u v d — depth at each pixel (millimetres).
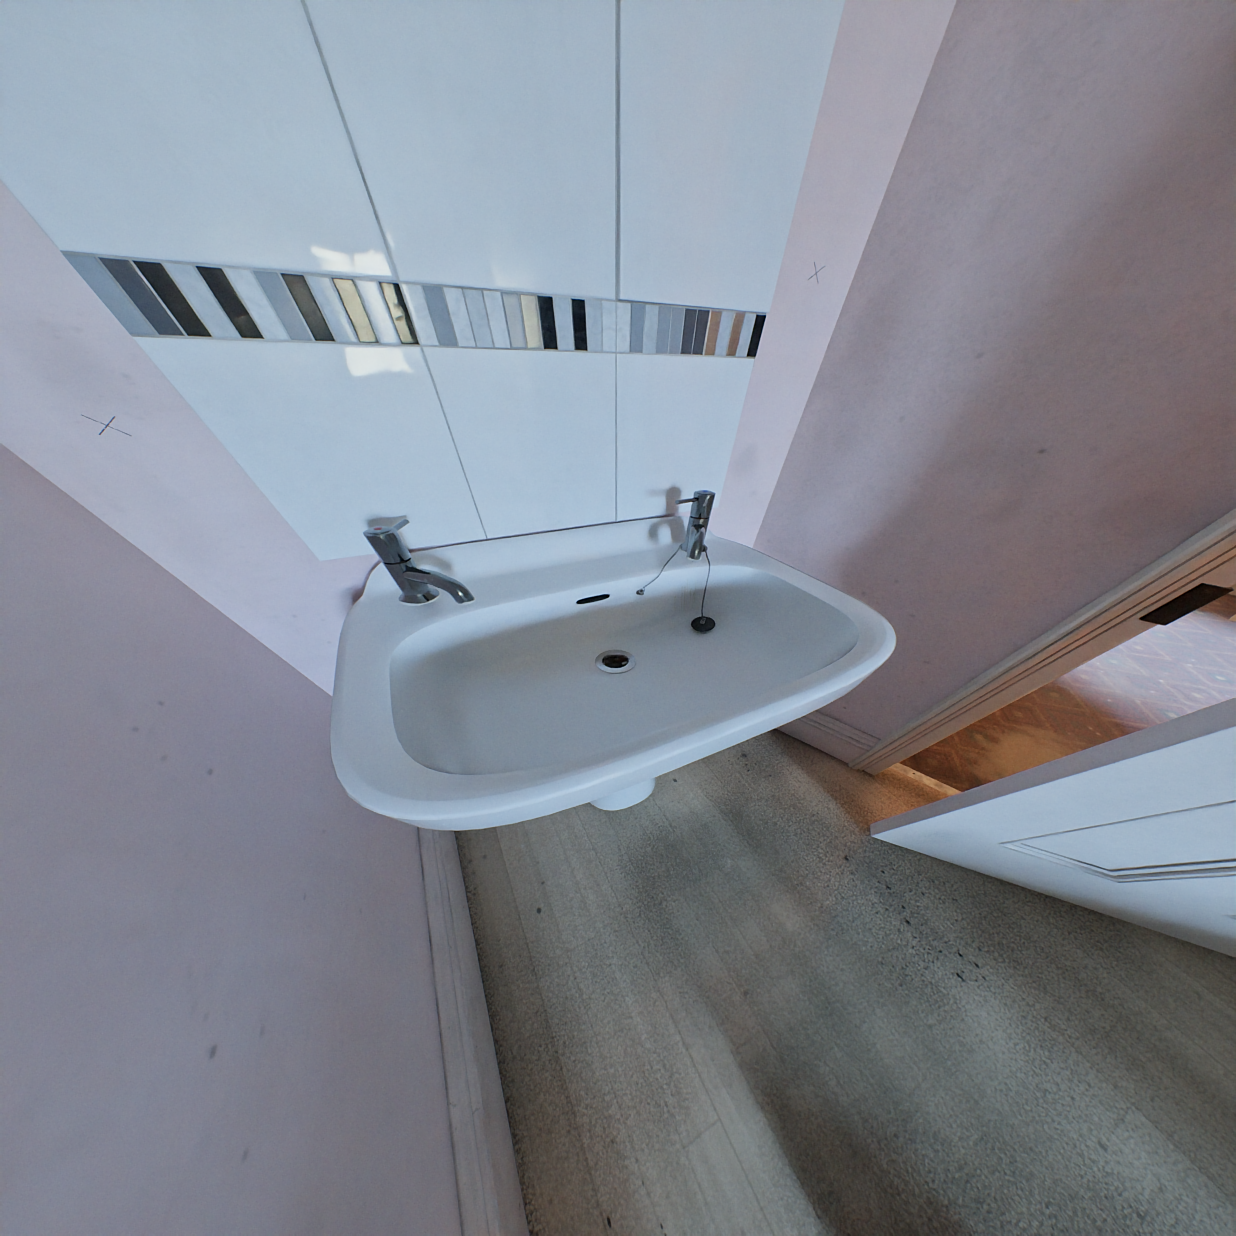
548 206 314
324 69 234
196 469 356
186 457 347
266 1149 263
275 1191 257
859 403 542
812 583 519
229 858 332
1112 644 537
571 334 388
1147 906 689
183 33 210
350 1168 315
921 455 539
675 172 326
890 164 394
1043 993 677
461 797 254
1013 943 736
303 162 254
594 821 919
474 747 404
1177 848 553
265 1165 258
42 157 220
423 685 419
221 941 295
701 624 608
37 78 204
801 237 412
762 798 976
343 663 365
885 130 372
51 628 275
